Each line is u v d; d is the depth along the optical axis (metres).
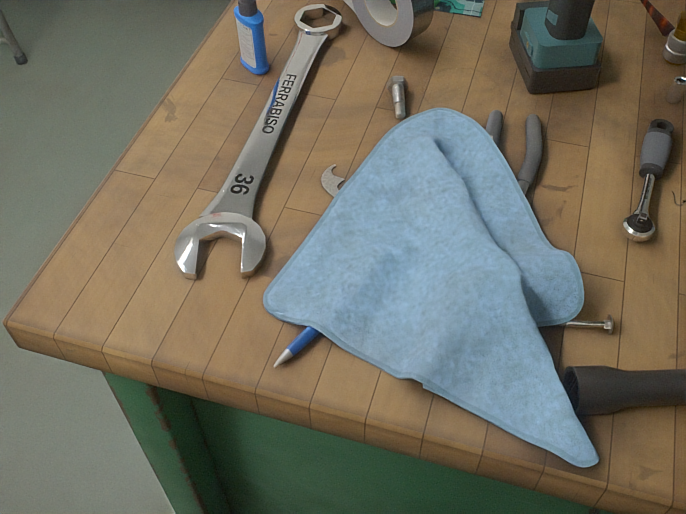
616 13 0.840
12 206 1.868
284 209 0.653
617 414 0.525
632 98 0.745
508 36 0.814
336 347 0.563
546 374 0.526
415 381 0.543
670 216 0.644
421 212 0.633
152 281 0.604
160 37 2.322
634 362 0.552
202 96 0.754
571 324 0.566
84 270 0.612
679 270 0.606
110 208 0.656
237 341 0.567
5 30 2.152
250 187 0.658
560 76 0.735
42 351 0.600
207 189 0.670
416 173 0.666
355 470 0.807
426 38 0.813
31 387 1.540
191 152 0.701
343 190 0.661
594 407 0.505
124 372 0.583
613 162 0.687
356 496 0.864
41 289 0.600
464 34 0.817
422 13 0.752
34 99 2.135
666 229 0.634
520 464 0.505
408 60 0.788
